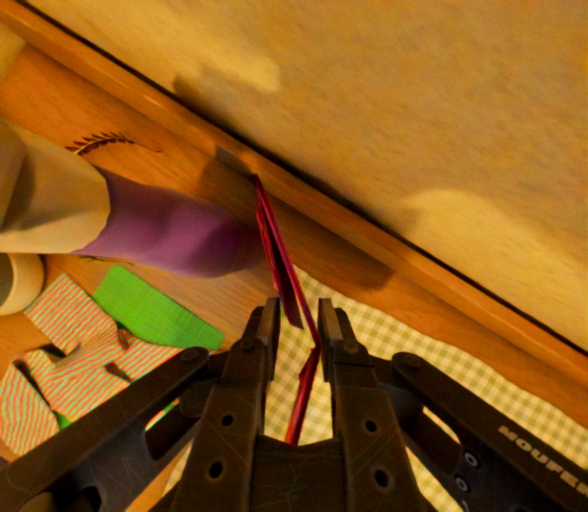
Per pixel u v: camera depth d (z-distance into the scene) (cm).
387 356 30.4
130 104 28.9
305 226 30.5
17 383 28.1
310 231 30.5
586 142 8.4
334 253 30.5
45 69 29.9
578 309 19.6
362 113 13.2
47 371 29.2
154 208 10.4
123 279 29.8
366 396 5.4
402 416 7.0
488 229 16.5
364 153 16.5
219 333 30.0
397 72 10.0
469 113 9.9
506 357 30.9
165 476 29.9
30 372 29.1
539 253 15.7
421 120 11.5
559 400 31.0
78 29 25.0
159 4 14.4
